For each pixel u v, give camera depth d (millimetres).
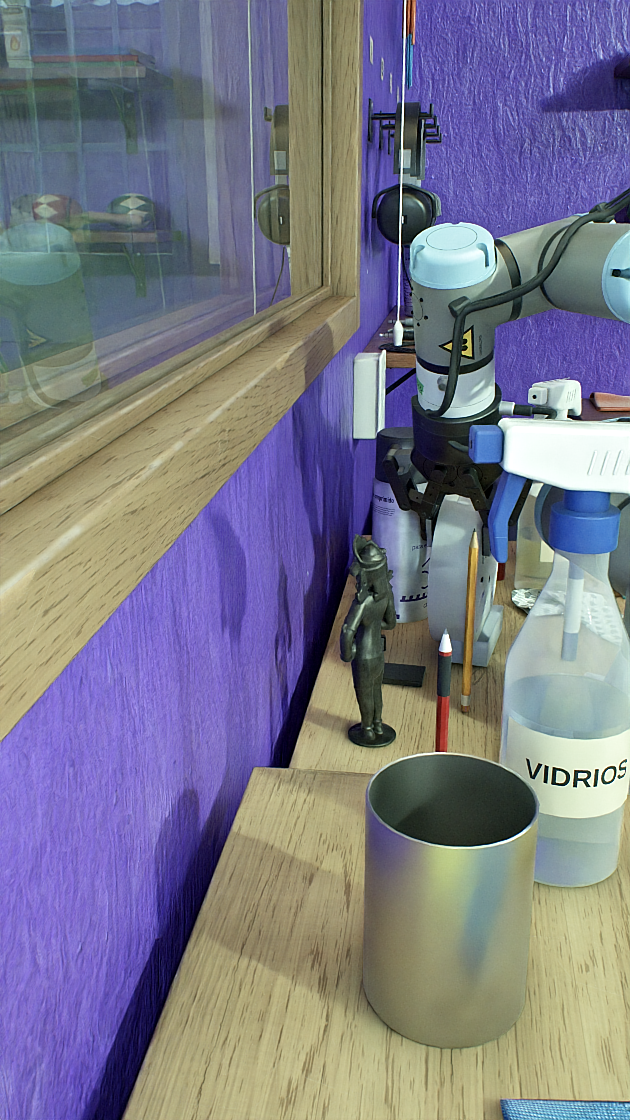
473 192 2112
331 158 1192
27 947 349
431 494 895
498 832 463
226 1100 405
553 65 2015
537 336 2190
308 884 531
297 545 927
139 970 484
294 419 878
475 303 726
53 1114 382
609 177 2067
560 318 2171
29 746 342
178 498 470
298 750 817
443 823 475
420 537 1040
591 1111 398
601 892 525
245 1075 416
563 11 1982
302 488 943
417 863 402
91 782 405
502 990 425
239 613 679
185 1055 426
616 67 1974
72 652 345
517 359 2212
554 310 2167
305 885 530
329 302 1159
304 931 497
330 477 1158
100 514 367
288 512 867
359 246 1252
